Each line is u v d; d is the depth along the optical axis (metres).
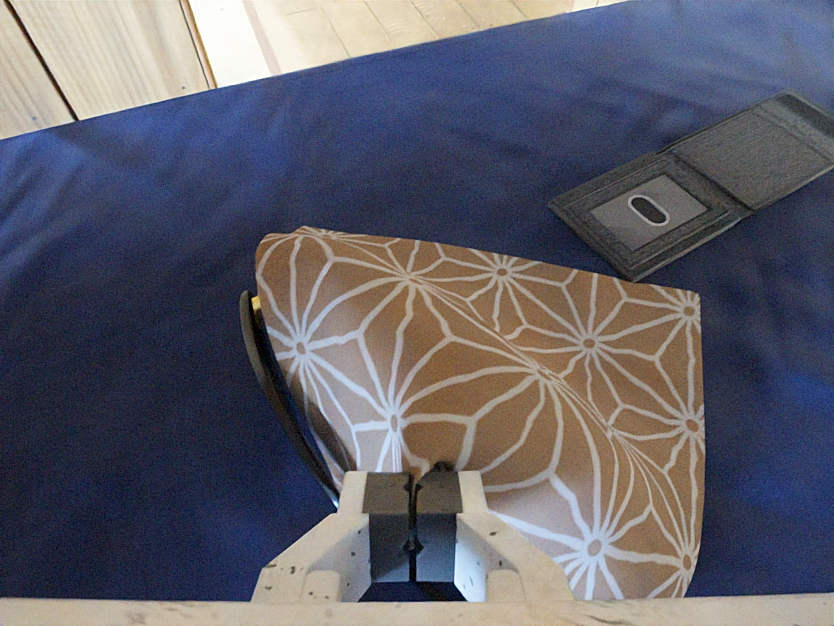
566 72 0.337
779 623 0.075
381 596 0.178
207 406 0.216
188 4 0.620
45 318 0.241
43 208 0.279
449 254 0.254
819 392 0.215
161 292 0.248
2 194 0.285
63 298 0.247
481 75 0.336
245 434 0.209
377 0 2.131
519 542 0.103
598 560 0.147
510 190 0.280
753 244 0.258
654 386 0.217
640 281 0.247
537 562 0.098
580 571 0.146
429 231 0.265
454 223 0.268
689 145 0.295
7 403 0.218
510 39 0.359
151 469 0.202
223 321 0.238
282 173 0.290
